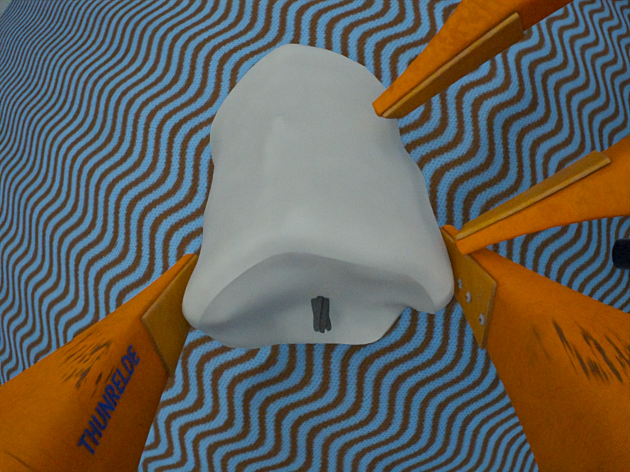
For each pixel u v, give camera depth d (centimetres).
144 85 23.1
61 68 23.9
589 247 20.7
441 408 21.5
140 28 23.2
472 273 7.7
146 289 8.2
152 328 7.2
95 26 23.7
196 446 22.7
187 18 22.9
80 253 23.4
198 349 22.7
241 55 22.5
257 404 22.4
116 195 23.2
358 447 21.9
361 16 21.9
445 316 21.5
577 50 20.6
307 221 6.8
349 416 21.9
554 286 5.7
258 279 7.7
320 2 22.2
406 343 21.7
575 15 20.5
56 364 5.0
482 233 6.8
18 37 24.8
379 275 7.4
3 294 24.3
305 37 22.2
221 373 22.6
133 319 6.8
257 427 22.4
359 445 21.9
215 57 22.7
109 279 23.2
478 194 21.4
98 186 23.3
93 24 23.7
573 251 20.8
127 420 5.5
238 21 22.6
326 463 22.0
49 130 23.9
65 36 24.0
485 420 21.2
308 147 8.3
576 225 20.8
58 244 23.6
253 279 7.6
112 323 6.6
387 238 7.0
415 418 21.6
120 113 23.2
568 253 20.8
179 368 22.8
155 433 23.0
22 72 24.4
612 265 20.5
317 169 7.8
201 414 22.7
